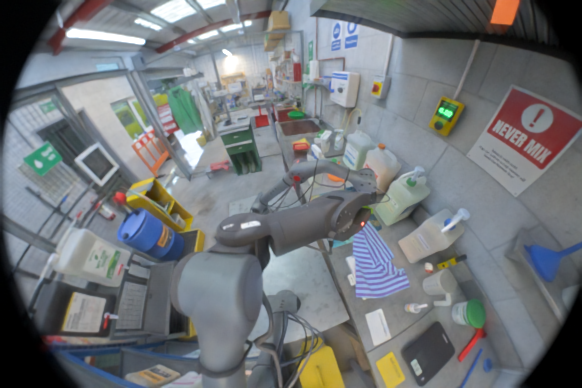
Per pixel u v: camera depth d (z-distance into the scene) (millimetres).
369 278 474
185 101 1432
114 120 1414
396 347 270
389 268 486
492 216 261
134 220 832
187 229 1568
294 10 1305
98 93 975
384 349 275
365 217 236
